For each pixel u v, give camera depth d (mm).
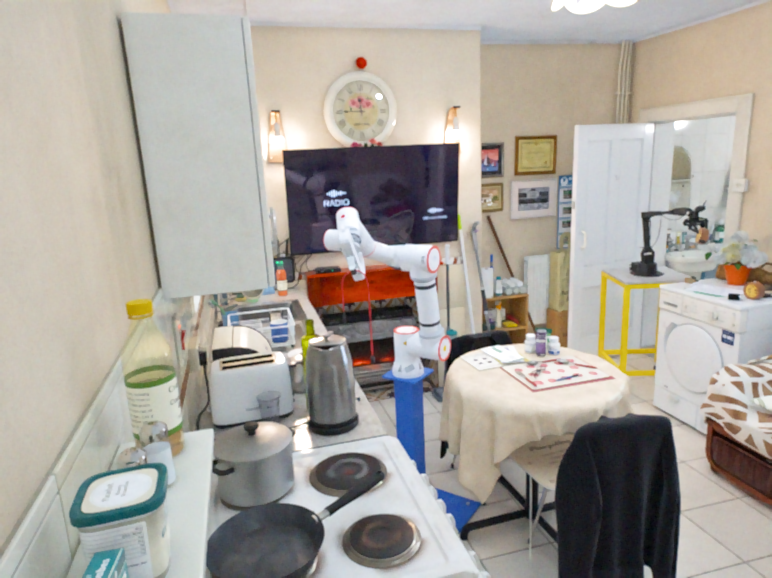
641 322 4873
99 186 925
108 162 1014
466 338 3010
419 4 3135
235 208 1439
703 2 3458
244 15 3190
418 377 2520
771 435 2612
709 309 3240
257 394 1783
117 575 478
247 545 1207
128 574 506
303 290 3787
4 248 526
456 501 2843
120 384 881
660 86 4327
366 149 3565
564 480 2030
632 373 3893
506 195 4539
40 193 640
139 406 748
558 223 4716
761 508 2714
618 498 2045
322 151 3493
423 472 2700
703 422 3390
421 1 3077
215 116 1380
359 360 4275
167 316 1479
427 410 3906
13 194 562
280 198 3620
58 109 748
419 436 2632
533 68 4370
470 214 4004
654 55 4355
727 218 3845
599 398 2212
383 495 1389
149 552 529
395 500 1366
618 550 2098
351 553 1182
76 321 720
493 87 4315
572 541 2044
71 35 861
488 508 2796
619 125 4276
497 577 2343
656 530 2134
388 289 3921
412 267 2292
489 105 4338
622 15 3664
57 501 566
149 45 1310
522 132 4460
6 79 580
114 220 1009
